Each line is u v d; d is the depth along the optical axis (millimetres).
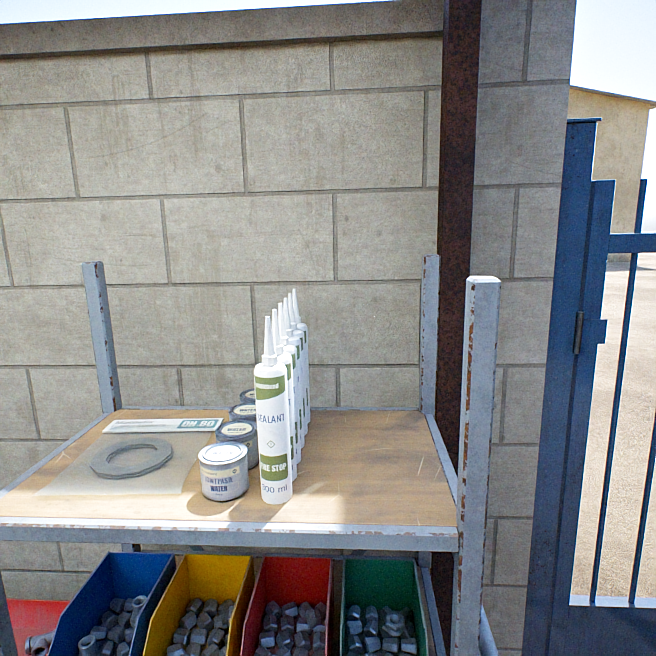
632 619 1280
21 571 1361
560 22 953
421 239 1069
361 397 1166
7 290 1167
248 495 734
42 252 1139
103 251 1128
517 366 1121
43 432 1252
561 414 1150
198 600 995
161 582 930
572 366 1122
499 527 1221
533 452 1167
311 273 1104
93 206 1104
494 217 1047
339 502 709
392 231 1070
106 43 994
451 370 1005
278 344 728
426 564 1118
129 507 710
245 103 1029
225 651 873
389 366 1143
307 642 891
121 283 1143
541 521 1220
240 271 1115
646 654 1321
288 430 700
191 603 988
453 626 683
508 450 1171
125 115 1053
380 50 987
